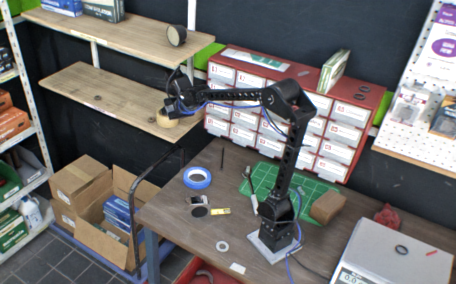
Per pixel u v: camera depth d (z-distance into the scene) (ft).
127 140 7.499
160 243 7.416
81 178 7.100
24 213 7.527
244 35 4.840
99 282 7.326
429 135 4.130
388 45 3.961
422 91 3.774
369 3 3.856
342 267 3.913
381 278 3.753
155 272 5.575
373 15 3.893
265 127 4.755
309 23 4.300
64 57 7.232
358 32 4.059
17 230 7.502
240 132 5.031
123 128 7.364
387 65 4.069
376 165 4.755
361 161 4.843
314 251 4.377
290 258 4.302
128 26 5.268
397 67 4.024
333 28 4.182
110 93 6.092
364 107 3.911
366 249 3.996
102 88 6.209
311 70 4.480
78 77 6.481
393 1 3.729
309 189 5.127
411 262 3.878
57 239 8.090
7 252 7.475
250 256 4.319
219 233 4.564
